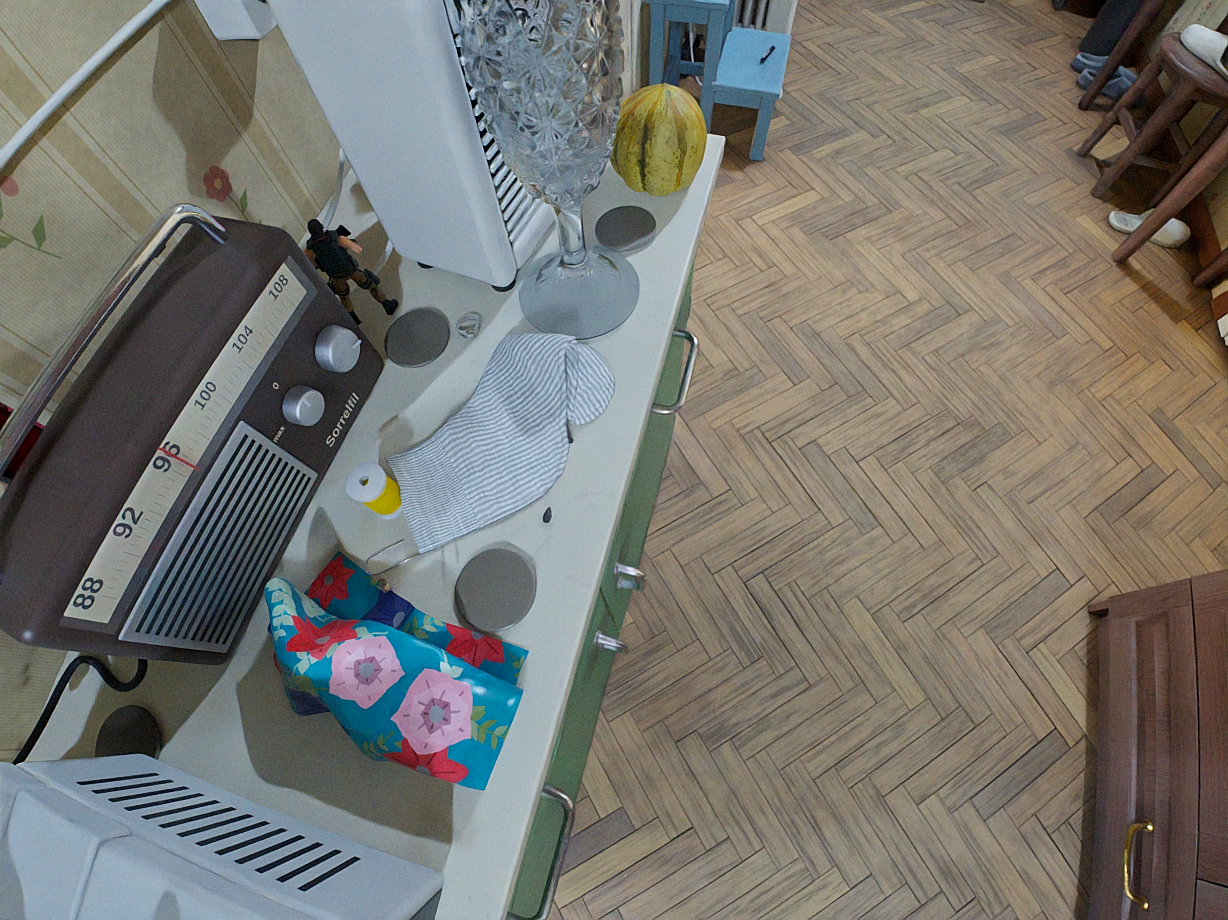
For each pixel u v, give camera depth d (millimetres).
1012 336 1366
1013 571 1137
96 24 262
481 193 347
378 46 262
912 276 1447
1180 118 1416
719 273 1465
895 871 935
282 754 322
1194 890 668
